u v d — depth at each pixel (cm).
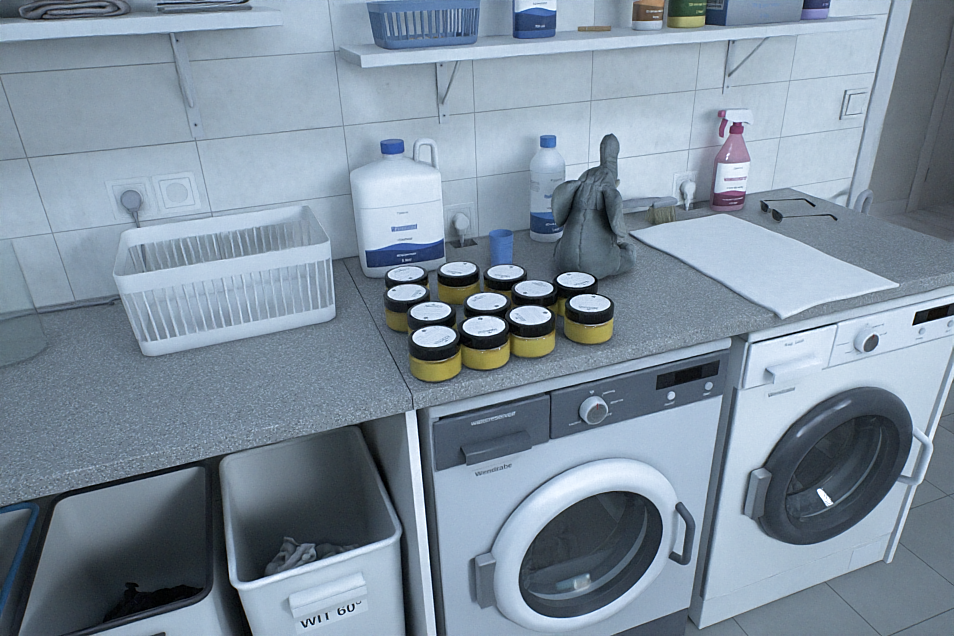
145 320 127.9
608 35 137.9
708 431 136.0
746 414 137.9
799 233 161.3
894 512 175.0
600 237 134.9
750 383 133.4
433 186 139.8
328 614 130.3
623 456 130.3
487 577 126.7
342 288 141.5
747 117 169.0
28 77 121.8
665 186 180.0
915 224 420.7
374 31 130.5
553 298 120.6
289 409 101.9
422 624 135.5
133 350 120.2
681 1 145.3
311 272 146.6
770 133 184.8
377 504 148.9
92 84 125.6
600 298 118.0
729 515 150.4
